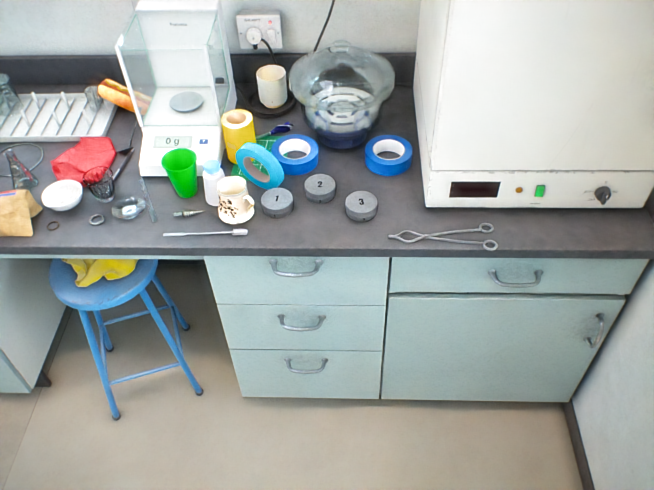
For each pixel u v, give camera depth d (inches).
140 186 59.66
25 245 54.76
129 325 90.08
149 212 57.17
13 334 74.35
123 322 90.47
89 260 64.82
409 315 62.70
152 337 88.53
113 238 55.03
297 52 69.03
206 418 79.76
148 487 73.90
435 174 52.55
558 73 44.71
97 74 70.91
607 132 48.52
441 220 55.38
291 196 56.28
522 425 77.87
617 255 52.85
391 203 57.06
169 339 73.53
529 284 55.67
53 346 87.97
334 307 62.09
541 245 53.01
